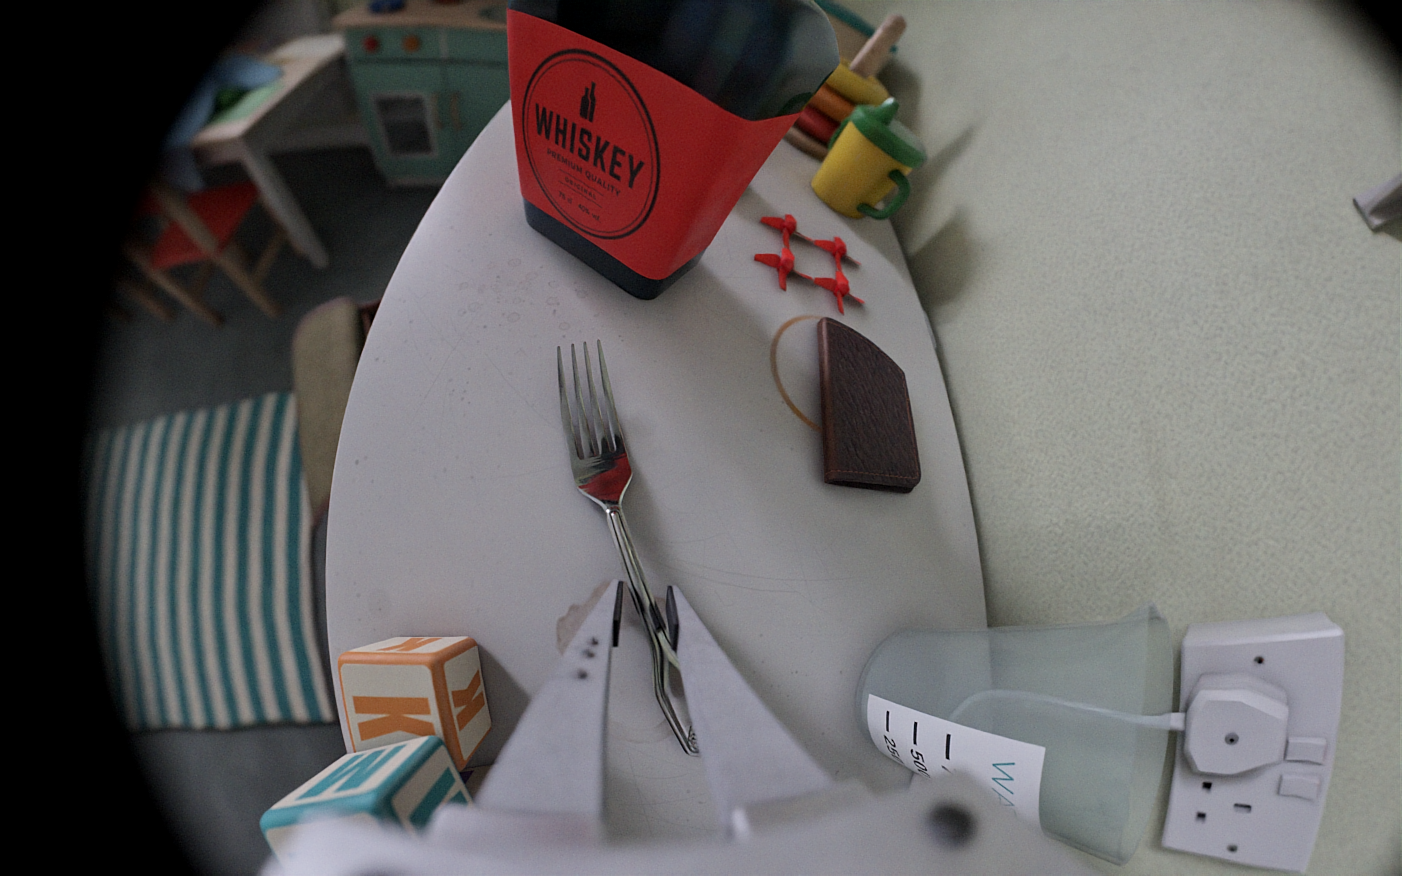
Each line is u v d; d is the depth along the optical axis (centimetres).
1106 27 10.0
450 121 42.8
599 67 6.2
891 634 19.8
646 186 10.4
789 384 20.2
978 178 24.6
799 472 19.1
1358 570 5.5
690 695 8.4
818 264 24.2
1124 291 16.5
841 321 23.7
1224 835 6.7
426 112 36.4
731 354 18.7
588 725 5.5
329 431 27.8
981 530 28.0
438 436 10.3
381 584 7.9
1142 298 15.6
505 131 13.0
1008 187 22.3
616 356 15.4
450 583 9.7
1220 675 9.7
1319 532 7.6
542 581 11.8
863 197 25.7
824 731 16.2
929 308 31.9
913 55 27.3
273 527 28.8
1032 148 19.4
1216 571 12.6
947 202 28.2
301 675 26.5
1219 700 8.6
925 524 23.2
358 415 8.2
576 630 12.0
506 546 11.3
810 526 18.7
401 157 42.8
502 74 38.8
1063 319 20.8
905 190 22.8
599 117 7.9
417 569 9.0
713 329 18.4
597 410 14.1
